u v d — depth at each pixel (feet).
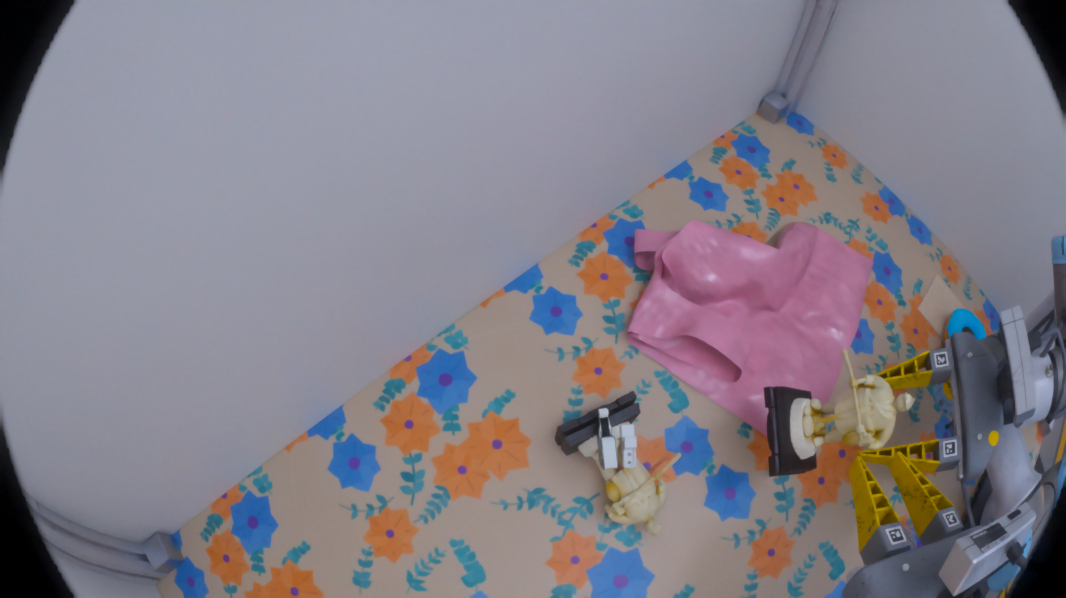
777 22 1.831
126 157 0.579
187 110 0.624
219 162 0.746
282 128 0.802
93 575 0.846
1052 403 0.717
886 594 0.618
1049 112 0.950
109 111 0.495
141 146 0.592
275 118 0.775
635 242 1.918
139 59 0.484
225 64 0.622
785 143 2.359
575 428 1.486
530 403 1.713
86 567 0.819
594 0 1.093
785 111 2.397
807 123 2.454
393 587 1.398
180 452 1.170
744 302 1.855
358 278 1.282
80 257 0.597
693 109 1.922
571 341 1.824
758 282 1.762
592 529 1.510
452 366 1.772
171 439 1.106
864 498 0.891
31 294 0.508
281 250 1.013
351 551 1.447
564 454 1.630
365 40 0.790
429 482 1.575
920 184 2.045
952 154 1.761
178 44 0.527
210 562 1.364
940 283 1.962
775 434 1.291
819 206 2.161
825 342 1.813
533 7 0.994
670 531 1.502
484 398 1.719
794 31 2.024
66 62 0.343
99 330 0.722
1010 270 1.705
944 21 1.348
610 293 1.919
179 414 1.077
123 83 0.487
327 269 1.169
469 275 1.683
